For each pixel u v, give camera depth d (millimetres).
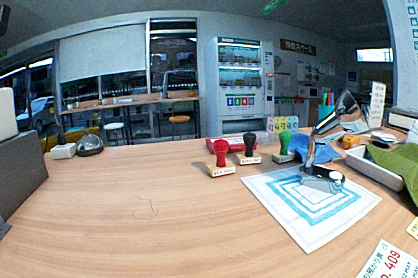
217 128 2731
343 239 128
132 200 229
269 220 184
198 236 167
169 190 259
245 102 2723
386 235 105
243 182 273
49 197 203
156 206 218
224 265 129
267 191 242
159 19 2808
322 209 182
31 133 222
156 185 272
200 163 355
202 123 3397
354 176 245
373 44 2850
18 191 163
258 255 136
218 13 2934
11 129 177
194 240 161
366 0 1383
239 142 420
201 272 122
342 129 194
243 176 295
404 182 145
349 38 3296
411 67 568
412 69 564
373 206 158
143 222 186
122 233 163
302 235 150
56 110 2599
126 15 2539
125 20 2563
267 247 144
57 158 362
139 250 143
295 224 167
